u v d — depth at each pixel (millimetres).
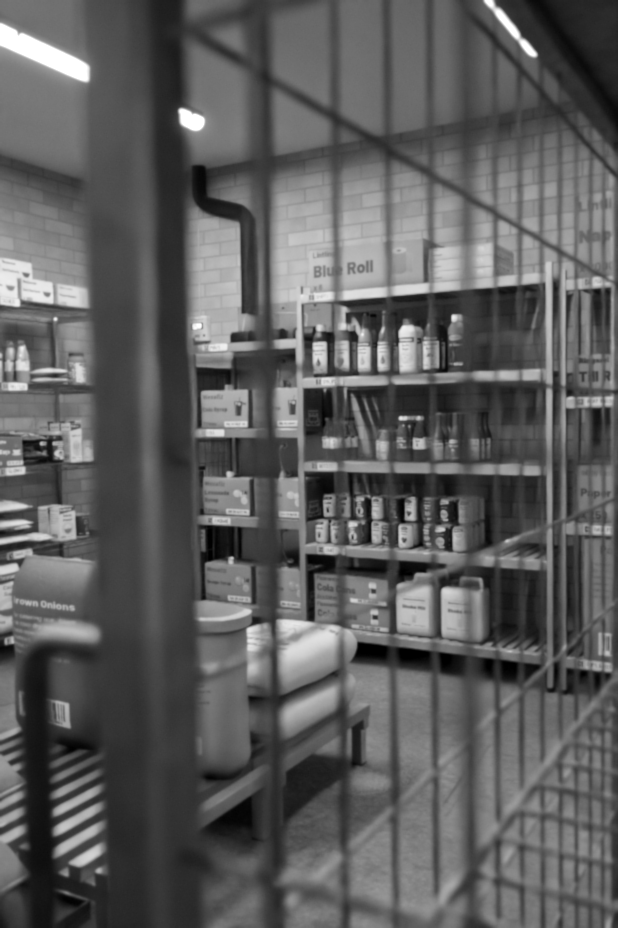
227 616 2381
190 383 269
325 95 3978
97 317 259
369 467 4140
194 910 273
